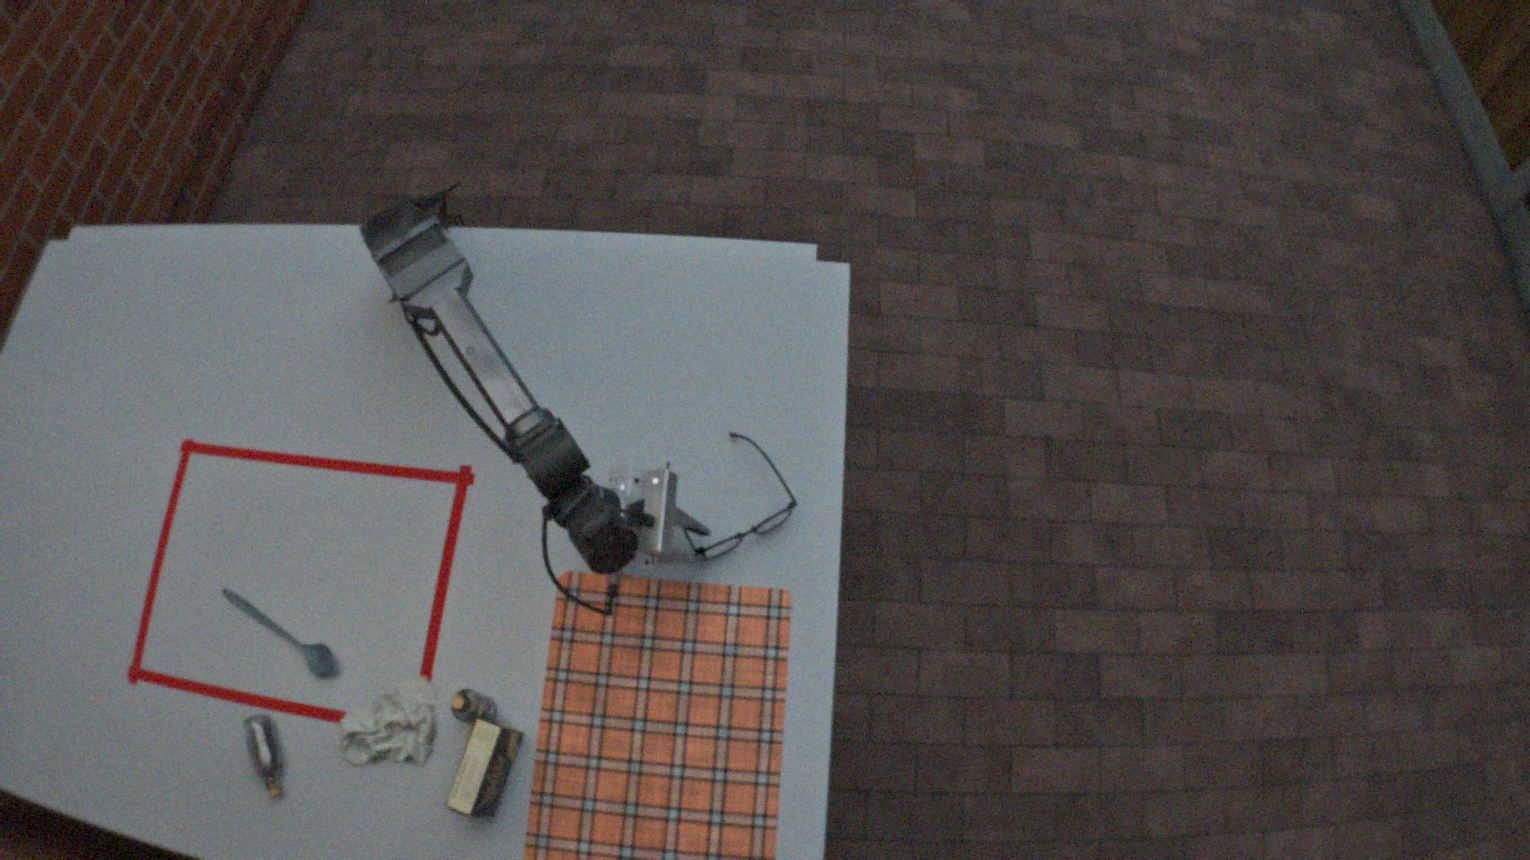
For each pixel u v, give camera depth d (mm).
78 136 1691
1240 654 1796
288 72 2516
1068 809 1671
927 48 2528
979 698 1770
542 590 1081
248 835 941
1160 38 2586
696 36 2539
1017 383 2069
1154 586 1864
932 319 2138
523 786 982
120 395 1189
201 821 943
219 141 2283
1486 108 2329
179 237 1313
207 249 1298
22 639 1026
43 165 1589
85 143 1720
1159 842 1635
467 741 1002
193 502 1120
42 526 1098
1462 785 1638
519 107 2424
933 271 2195
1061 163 2350
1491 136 2308
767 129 2384
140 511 1113
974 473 1976
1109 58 2535
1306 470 1977
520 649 1050
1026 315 2146
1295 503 1942
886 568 1886
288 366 1209
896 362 2089
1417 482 1961
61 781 948
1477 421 2033
